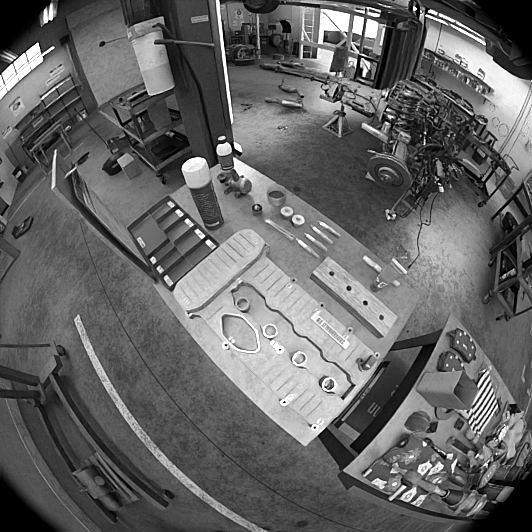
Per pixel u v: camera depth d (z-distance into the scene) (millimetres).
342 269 546
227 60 4614
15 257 1610
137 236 656
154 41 462
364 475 281
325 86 3218
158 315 1341
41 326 1254
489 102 1478
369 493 213
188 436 988
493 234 1595
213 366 1199
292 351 498
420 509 153
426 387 341
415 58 1442
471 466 169
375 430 448
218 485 821
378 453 314
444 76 2098
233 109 2612
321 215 673
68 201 244
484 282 1339
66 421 891
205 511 691
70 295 1403
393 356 1170
